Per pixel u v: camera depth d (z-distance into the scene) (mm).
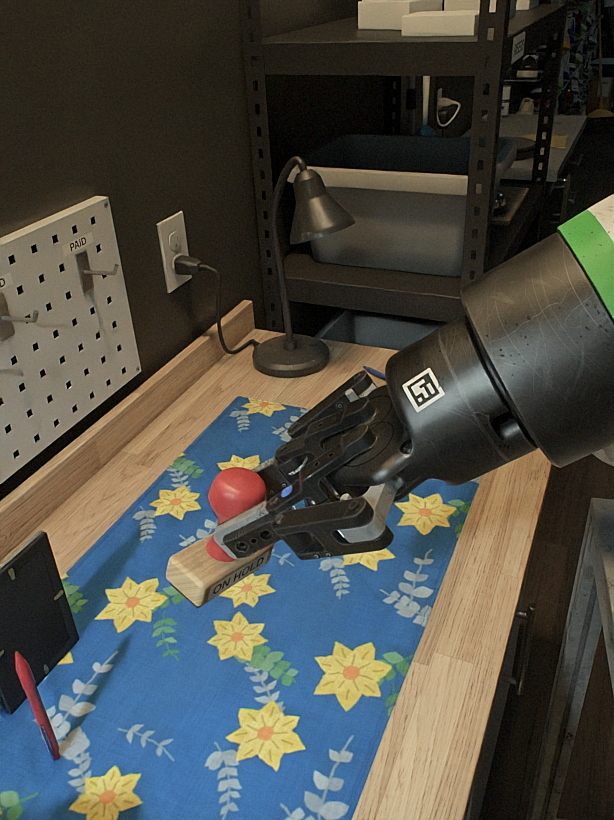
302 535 361
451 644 762
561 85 4329
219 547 418
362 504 328
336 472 366
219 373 1289
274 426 1132
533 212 1807
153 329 1174
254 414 1165
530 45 1334
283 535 358
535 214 1852
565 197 2567
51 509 974
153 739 683
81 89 933
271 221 1192
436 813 614
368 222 1407
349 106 1771
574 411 308
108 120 990
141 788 643
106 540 924
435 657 749
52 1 864
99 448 1046
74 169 947
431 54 1136
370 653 755
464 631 776
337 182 1360
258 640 777
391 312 1393
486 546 885
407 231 1386
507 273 326
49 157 903
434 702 705
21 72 841
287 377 1259
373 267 1463
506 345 310
